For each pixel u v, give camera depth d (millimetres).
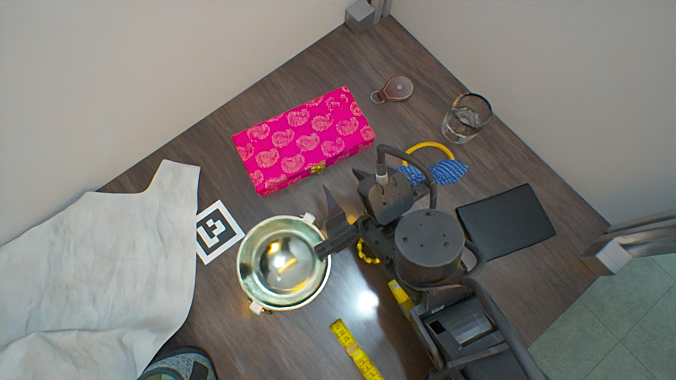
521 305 524
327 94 573
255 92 617
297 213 559
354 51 641
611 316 1202
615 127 450
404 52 641
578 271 538
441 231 322
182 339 508
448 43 590
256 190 533
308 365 500
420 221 332
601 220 560
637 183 475
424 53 641
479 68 570
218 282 530
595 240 551
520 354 171
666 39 351
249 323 515
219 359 501
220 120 602
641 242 492
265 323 515
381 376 477
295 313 519
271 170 538
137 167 578
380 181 344
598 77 427
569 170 554
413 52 641
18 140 412
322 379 495
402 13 634
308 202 564
